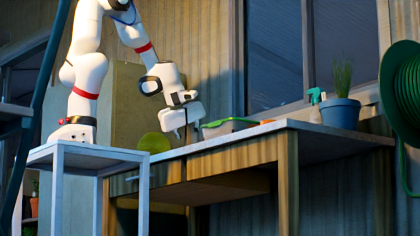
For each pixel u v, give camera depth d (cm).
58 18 132.3
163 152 360.0
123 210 415.4
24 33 626.1
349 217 351.9
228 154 330.8
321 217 364.4
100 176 365.0
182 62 462.2
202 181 357.4
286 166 303.8
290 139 307.0
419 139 298.7
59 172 315.7
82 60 347.0
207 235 421.3
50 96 479.0
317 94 358.5
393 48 301.4
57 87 474.3
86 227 424.1
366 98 354.5
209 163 338.8
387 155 335.5
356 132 325.0
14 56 638.9
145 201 332.1
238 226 404.9
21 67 1213.8
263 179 376.9
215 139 334.5
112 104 426.3
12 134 129.8
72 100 346.5
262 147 316.4
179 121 376.3
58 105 469.6
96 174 365.8
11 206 135.1
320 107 340.9
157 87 374.0
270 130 311.0
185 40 465.0
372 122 345.9
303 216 371.5
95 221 360.3
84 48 356.4
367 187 345.5
